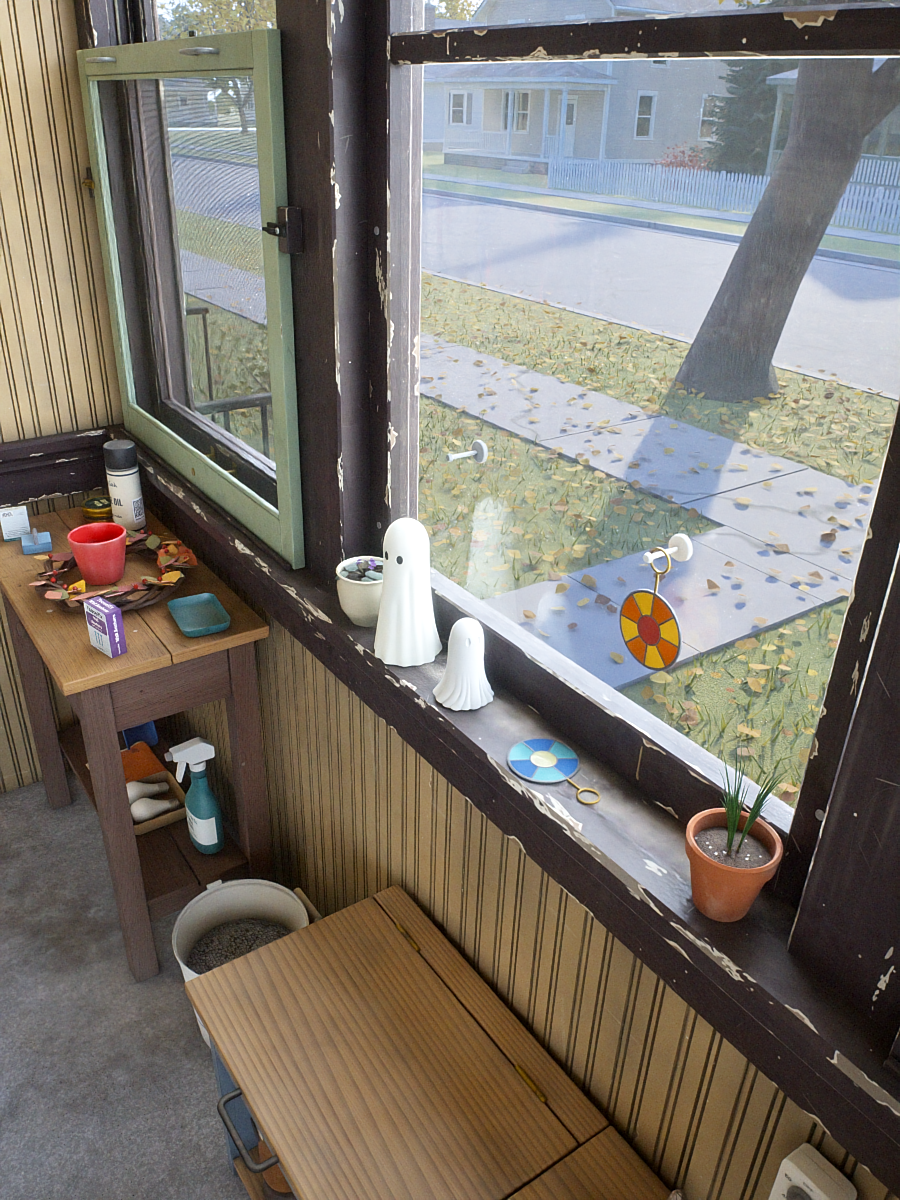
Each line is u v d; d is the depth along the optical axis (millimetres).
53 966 1960
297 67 1199
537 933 1258
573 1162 1148
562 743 1152
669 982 1009
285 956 1419
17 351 2035
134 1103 1695
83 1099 1699
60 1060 1767
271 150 1264
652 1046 1103
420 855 1493
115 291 1998
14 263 1961
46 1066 1755
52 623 1707
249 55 1248
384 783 1536
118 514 2020
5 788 2442
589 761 1127
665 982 1015
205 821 1939
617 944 1106
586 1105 1216
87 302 2077
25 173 1905
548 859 1148
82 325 2095
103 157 1870
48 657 1605
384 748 1502
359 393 1351
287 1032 1302
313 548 1532
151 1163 1598
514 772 1103
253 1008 1335
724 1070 999
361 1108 1205
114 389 2189
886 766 737
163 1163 1599
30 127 1877
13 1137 1629
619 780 1097
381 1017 1328
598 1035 1196
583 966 1180
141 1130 1650
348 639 1374
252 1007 1337
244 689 1783
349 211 1230
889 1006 793
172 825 2062
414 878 1537
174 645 1651
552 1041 1293
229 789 2307
